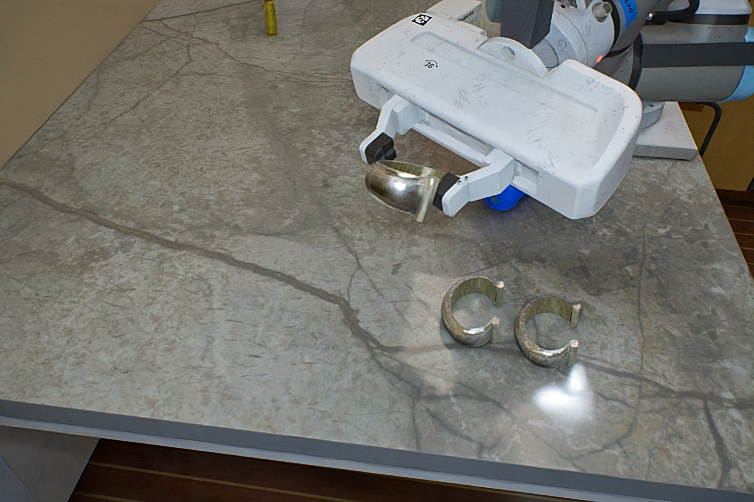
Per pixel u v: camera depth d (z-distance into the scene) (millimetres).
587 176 336
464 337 514
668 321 551
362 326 541
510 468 457
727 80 507
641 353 525
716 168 1751
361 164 712
